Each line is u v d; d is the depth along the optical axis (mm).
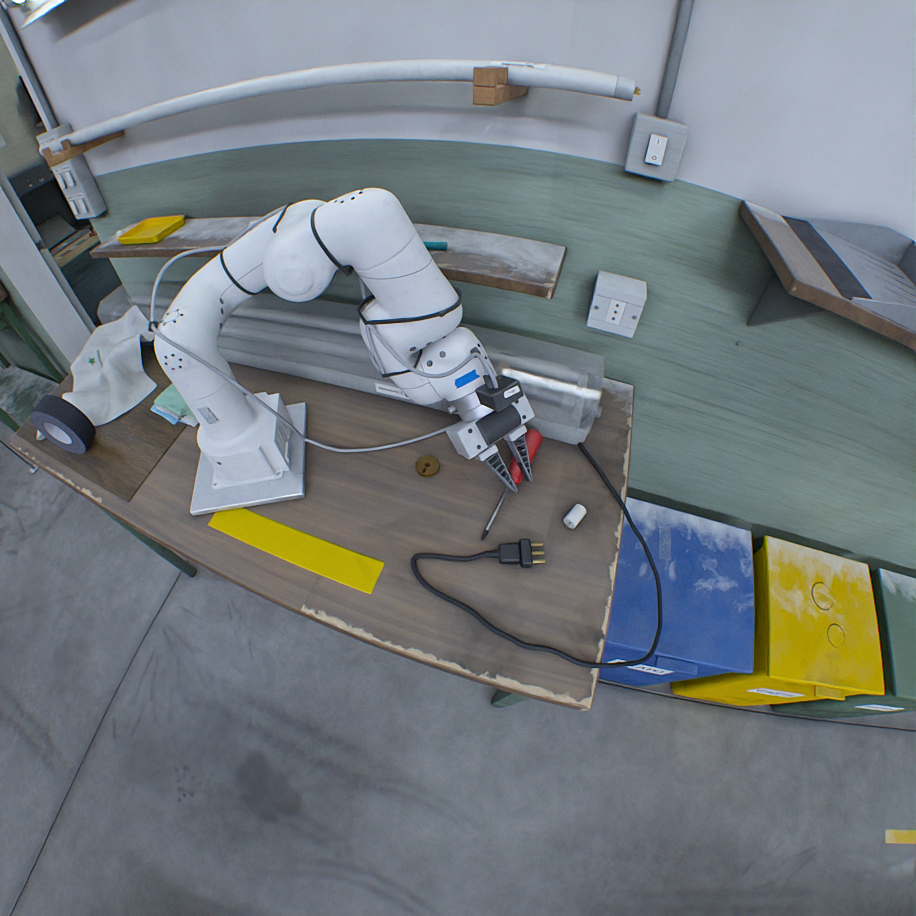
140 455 658
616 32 335
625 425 711
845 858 764
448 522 596
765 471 818
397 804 1012
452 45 401
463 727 1162
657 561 875
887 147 295
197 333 433
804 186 387
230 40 426
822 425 663
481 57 407
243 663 1247
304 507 606
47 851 737
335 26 400
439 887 860
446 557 557
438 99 470
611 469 654
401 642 494
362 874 874
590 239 582
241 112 533
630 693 1211
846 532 856
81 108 540
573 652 486
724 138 390
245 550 561
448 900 836
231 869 836
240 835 906
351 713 1176
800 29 251
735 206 454
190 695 1159
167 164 643
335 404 732
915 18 186
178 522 582
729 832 898
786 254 332
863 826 814
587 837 943
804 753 1013
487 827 974
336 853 908
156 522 580
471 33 382
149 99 521
